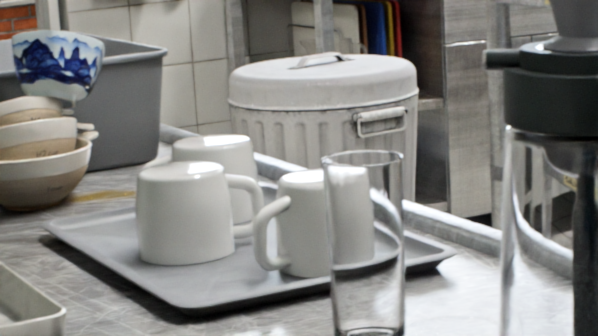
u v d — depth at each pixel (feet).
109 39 4.920
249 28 14.842
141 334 2.857
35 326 2.678
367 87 10.555
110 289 3.185
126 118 4.481
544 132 2.176
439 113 13.729
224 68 14.822
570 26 2.192
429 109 13.556
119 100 4.449
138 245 3.380
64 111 4.159
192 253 3.296
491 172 9.688
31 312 2.917
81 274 3.322
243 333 2.827
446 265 3.223
